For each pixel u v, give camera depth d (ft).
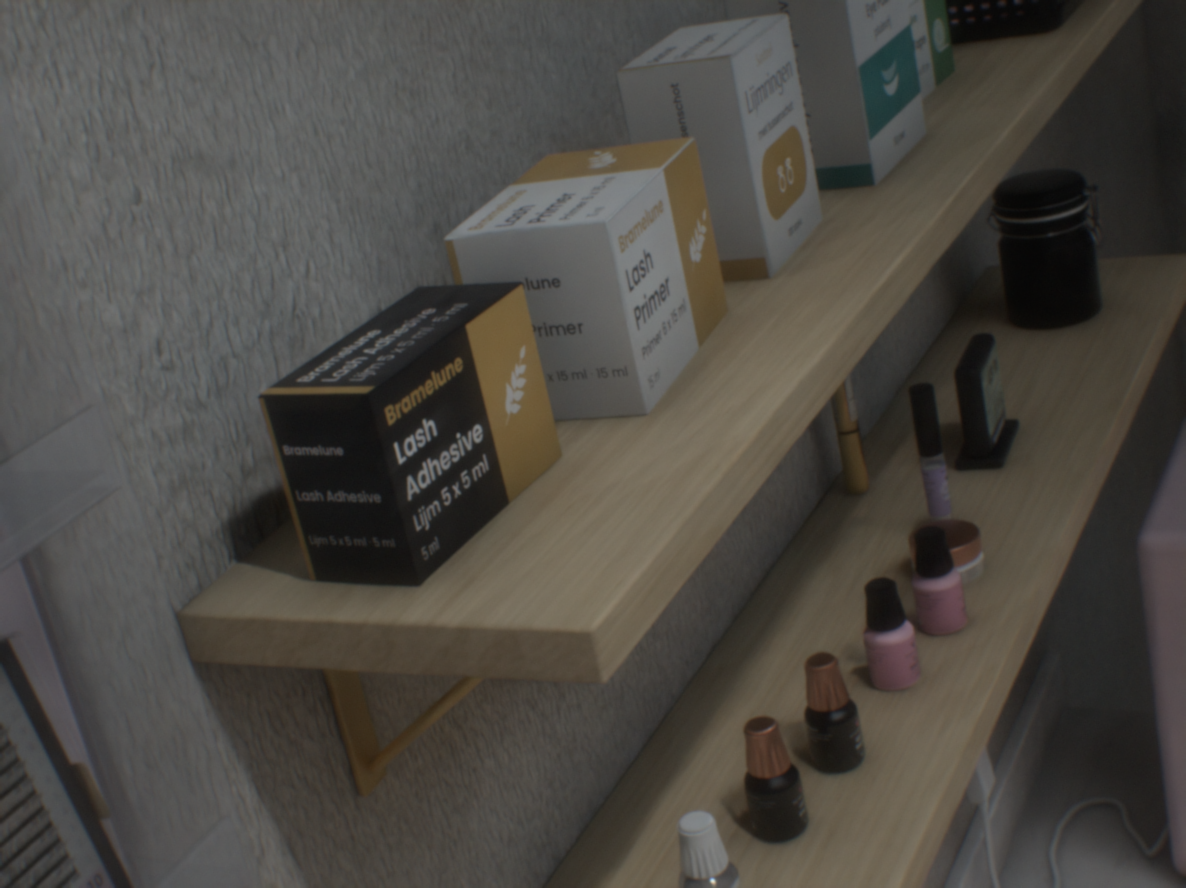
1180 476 4.925
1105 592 6.720
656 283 2.603
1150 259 5.205
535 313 2.547
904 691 3.384
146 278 2.259
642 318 2.548
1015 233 4.829
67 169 2.145
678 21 3.619
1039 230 4.787
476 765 2.903
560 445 2.517
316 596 2.235
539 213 2.561
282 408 2.181
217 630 2.263
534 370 2.417
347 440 2.153
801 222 3.126
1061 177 4.829
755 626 3.734
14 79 2.075
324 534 2.234
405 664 2.147
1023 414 4.411
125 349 2.224
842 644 3.591
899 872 2.896
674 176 2.694
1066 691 6.188
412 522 2.182
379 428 2.128
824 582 3.844
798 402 2.541
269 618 2.216
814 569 3.907
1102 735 5.789
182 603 2.304
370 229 2.680
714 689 3.539
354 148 2.650
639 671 3.409
